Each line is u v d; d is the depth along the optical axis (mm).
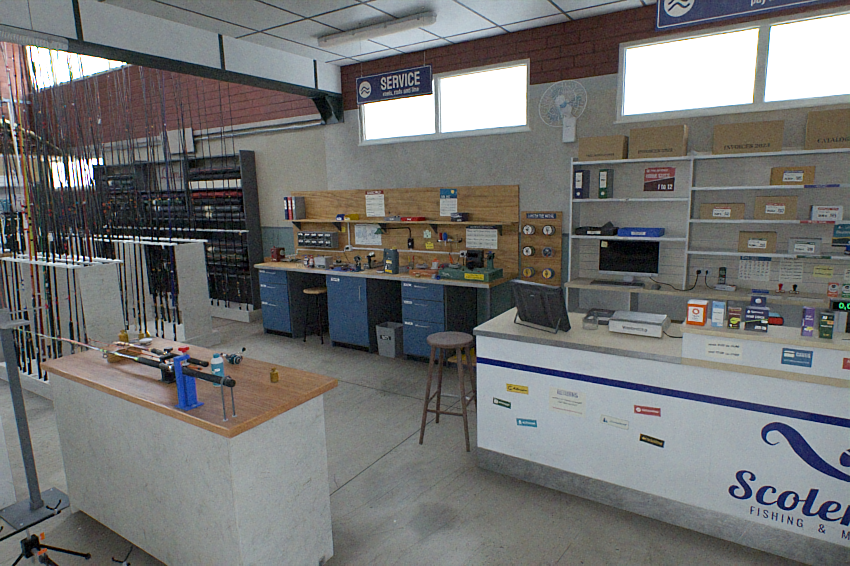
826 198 3800
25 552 2254
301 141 6537
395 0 3966
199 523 2190
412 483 3135
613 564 2423
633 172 4480
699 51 4148
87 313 4257
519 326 3150
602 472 2859
